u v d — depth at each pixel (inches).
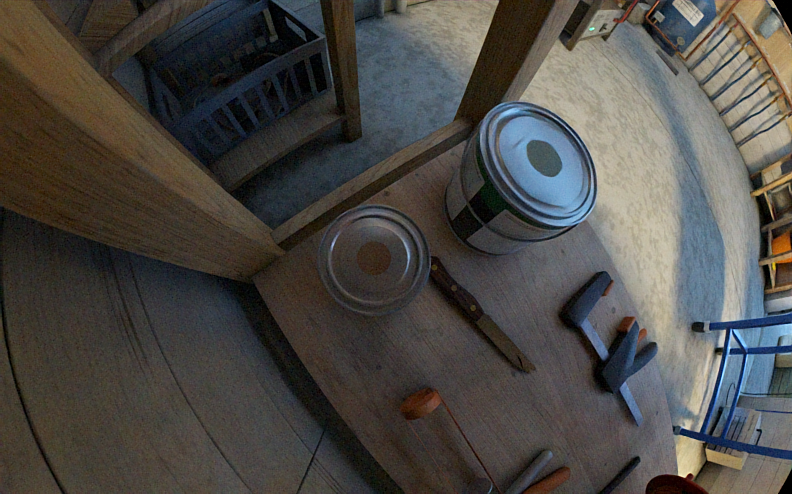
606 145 27.38
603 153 27.09
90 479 2.21
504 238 11.45
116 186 4.46
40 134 2.13
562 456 11.87
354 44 15.61
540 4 7.32
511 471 11.93
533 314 13.97
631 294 23.23
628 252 24.28
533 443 12.27
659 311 22.55
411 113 27.89
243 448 7.65
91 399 3.61
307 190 26.11
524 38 9.46
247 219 12.37
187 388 7.31
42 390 2.39
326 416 16.46
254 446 8.26
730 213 25.41
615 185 26.11
